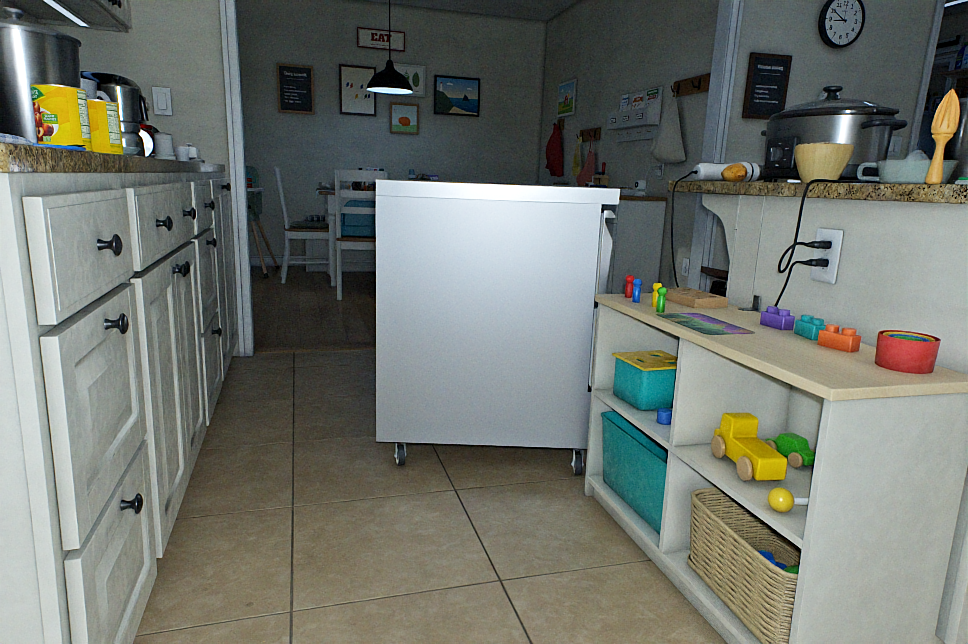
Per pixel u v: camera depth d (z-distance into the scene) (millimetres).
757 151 3804
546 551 1638
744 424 1374
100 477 962
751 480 1319
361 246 4753
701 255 3864
